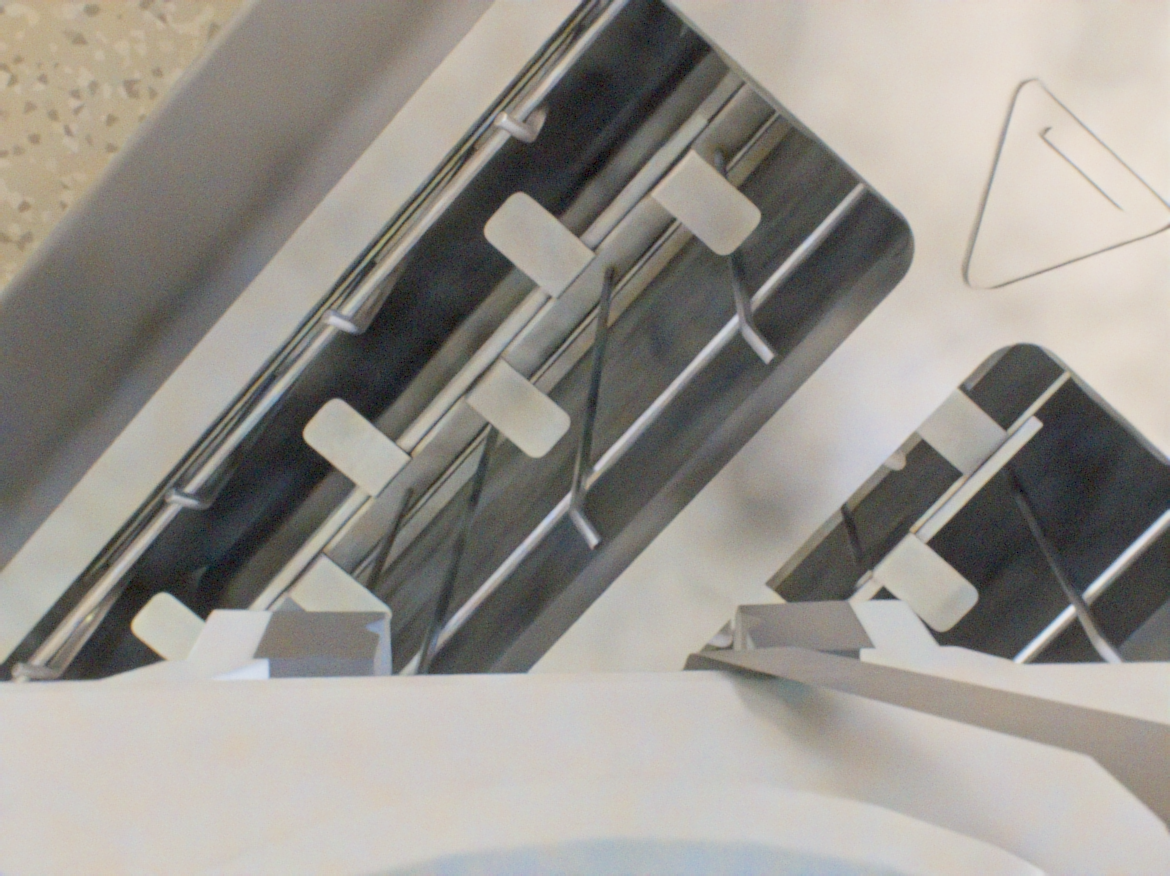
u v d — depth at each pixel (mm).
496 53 191
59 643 240
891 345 198
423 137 194
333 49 195
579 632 207
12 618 207
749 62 191
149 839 100
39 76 370
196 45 368
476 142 338
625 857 64
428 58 192
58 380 204
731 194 234
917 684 101
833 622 169
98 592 238
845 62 191
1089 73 191
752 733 114
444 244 344
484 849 64
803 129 201
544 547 254
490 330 364
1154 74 191
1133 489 262
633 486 237
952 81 191
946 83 192
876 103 192
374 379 354
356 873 64
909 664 156
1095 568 255
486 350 240
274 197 196
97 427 202
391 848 65
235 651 160
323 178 195
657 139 354
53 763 110
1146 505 256
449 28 191
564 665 208
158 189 202
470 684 122
